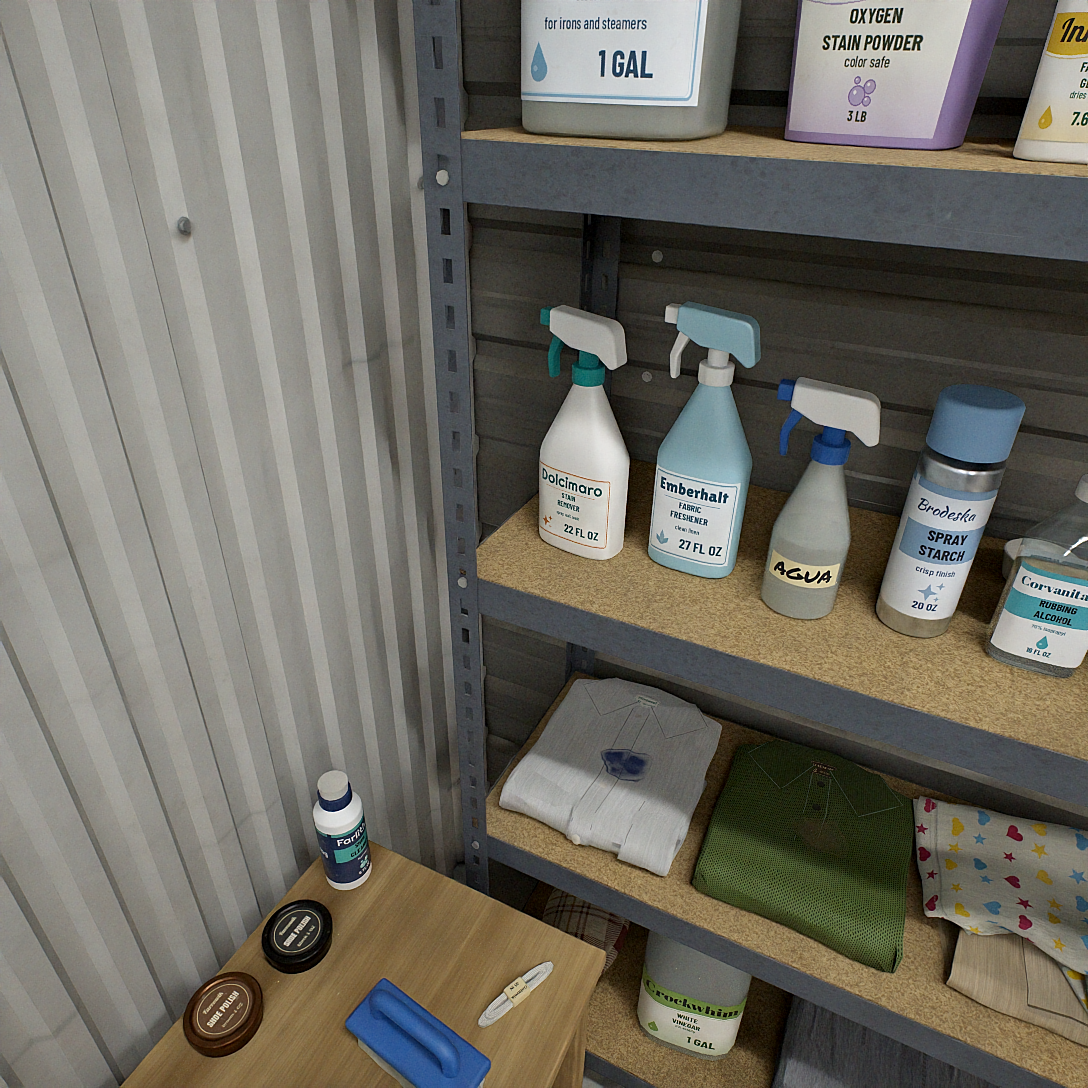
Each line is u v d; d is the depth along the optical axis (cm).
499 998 83.1
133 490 64.6
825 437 67.1
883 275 84.4
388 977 85.6
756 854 92.9
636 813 97.5
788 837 95.1
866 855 93.0
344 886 93.9
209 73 62.7
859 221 49.0
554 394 107.4
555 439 77.9
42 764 63.1
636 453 105.9
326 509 90.1
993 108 73.2
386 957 87.6
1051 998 80.2
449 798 142.6
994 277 79.2
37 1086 72.3
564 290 99.6
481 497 121.8
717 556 77.7
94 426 60.0
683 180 52.5
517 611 78.5
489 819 101.6
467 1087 73.4
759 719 118.3
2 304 53.1
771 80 78.9
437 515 112.5
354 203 80.1
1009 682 66.7
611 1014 119.2
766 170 50.0
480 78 91.8
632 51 54.4
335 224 80.1
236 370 71.4
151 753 75.0
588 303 95.7
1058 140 48.7
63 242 55.0
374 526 99.2
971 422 61.0
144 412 64.9
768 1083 111.5
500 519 122.4
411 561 109.3
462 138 58.2
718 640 70.8
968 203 46.1
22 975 66.3
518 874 153.1
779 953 86.8
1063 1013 79.1
